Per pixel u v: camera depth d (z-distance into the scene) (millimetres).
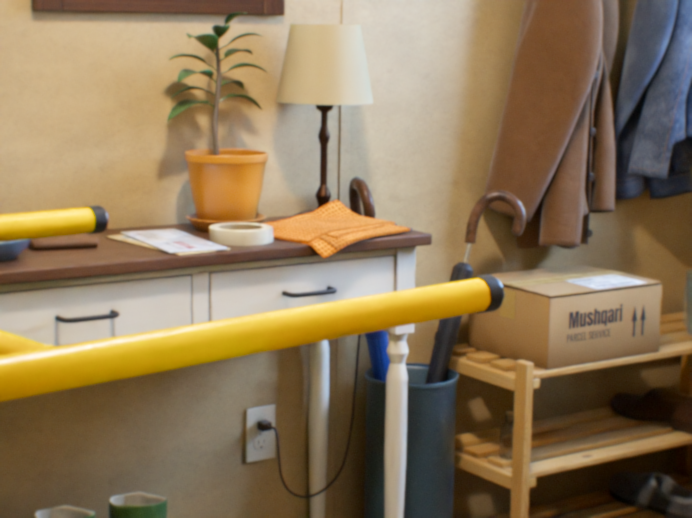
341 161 2985
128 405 2787
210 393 2888
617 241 3481
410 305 1314
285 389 2990
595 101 3194
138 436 2809
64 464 2727
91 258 2365
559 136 3105
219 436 2915
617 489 3458
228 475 2941
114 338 1110
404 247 2700
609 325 3065
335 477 2970
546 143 3111
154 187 2752
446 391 2955
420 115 3089
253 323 1193
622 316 3083
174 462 2864
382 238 2642
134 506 2430
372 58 2997
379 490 2985
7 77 2556
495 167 3151
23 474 2682
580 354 3028
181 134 2769
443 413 2957
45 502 2716
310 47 2723
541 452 3124
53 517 2467
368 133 3018
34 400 2673
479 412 3306
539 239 3239
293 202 2936
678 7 3274
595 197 3204
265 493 2999
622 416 3422
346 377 3076
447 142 3141
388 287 2697
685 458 3657
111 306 2376
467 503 3325
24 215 1797
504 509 3394
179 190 2783
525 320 3023
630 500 3424
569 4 3079
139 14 2683
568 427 3321
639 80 3278
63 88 2619
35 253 2406
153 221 2761
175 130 2760
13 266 2278
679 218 3594
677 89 3260
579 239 3143
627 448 3164
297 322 1221
